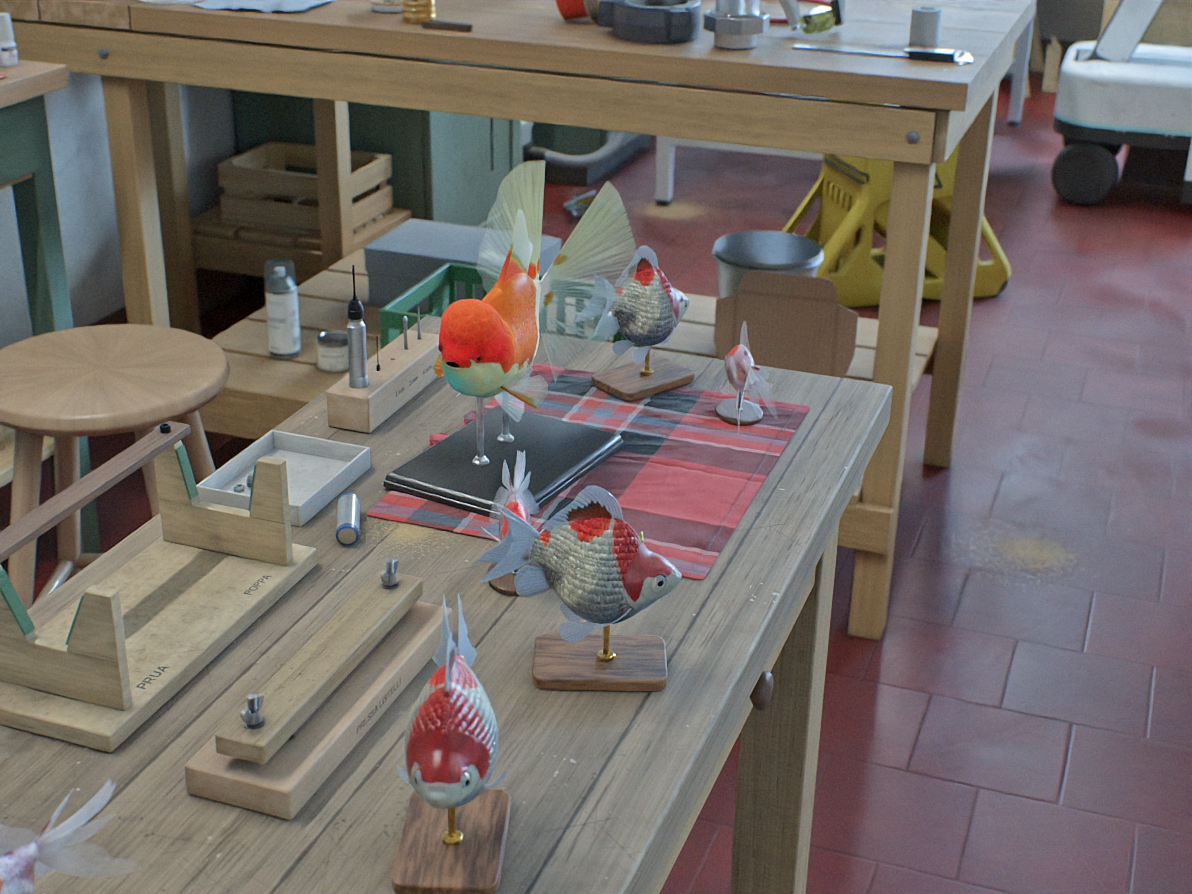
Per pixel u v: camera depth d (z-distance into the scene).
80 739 0.853
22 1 2.540
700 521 1.098
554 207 4.542
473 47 2.311
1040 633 2.520
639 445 1.208
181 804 0.812
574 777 0.839
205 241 3.489
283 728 0.813
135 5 2.477
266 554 1.011
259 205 3.471
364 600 0.923
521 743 0.865
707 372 1.343
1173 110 4.459
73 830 0.792
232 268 3.492
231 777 0.804
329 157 3.245
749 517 1.108
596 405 1.274
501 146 3.955
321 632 0.891
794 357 2.621
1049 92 6.001
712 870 1.997
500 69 2.316
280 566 1.009
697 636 0.967
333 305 3.070
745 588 1.020
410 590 0.935
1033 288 3.997
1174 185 4.665
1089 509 2.910
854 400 1.296
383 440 1.209
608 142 4.338
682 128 2.254
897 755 2.222
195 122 3.576
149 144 2.638
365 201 3.487
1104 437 3.196
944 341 2.957
